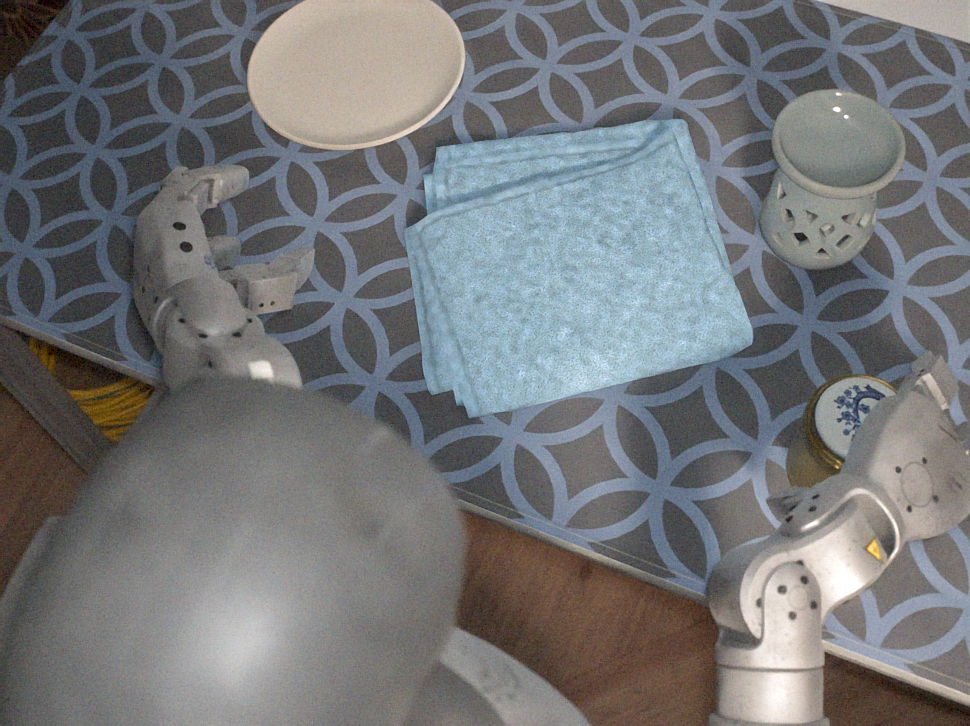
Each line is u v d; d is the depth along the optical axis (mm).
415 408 900
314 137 1023
